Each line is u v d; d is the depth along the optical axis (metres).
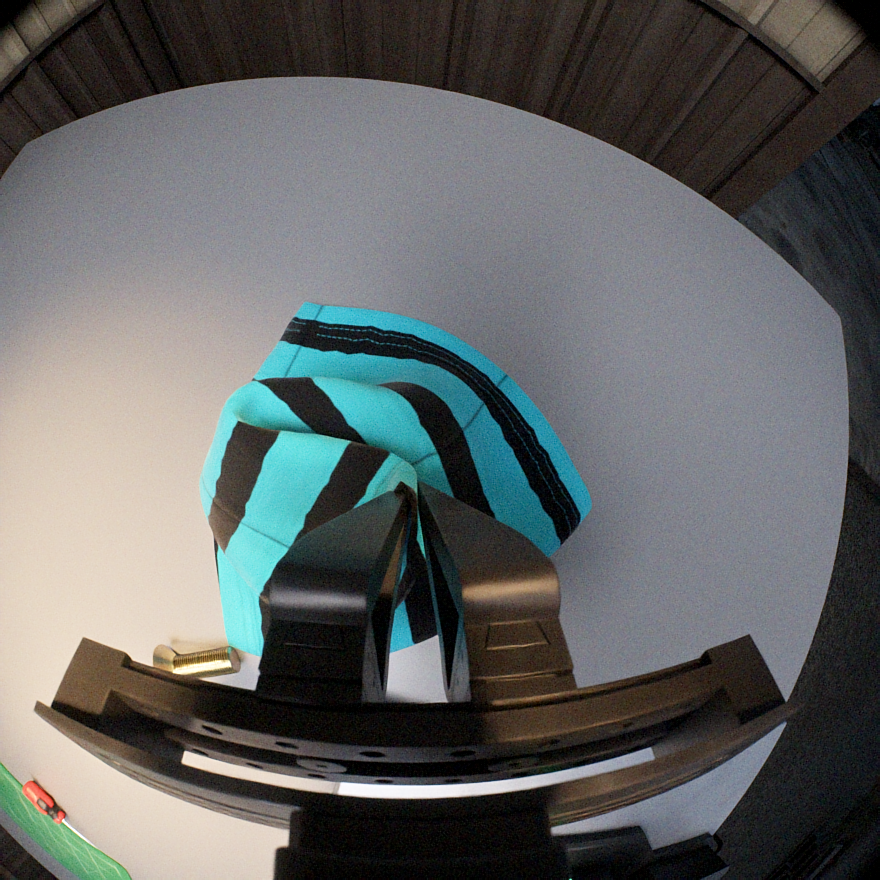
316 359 0.192
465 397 0.181
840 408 0.228
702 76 0.313
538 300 0.209
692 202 0.230
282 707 0.053
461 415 0.174
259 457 0.132
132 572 0.180
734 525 0.207
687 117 0.431
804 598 0.209
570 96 0.514
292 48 0.480
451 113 0.220
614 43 0.343
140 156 0.203
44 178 0.194
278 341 0.197
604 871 0.143
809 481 0.217
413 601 0.176
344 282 0.202
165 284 0.195
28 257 0.188
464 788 0.165
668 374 0.212
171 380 0.191
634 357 0.211
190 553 0.184
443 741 0.050
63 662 0.166
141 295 0.194
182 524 0.185
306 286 0.201
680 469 0.207
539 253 0.212
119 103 0.407
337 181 0.208
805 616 0.208
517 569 0.073
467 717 0.054
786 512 0.212
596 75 0.439
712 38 0.220
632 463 0.205
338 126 0.213
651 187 0.227
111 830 0.143
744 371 0.218
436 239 0.208
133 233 0.197
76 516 0.179
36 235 0.190
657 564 0.201
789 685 0.202
